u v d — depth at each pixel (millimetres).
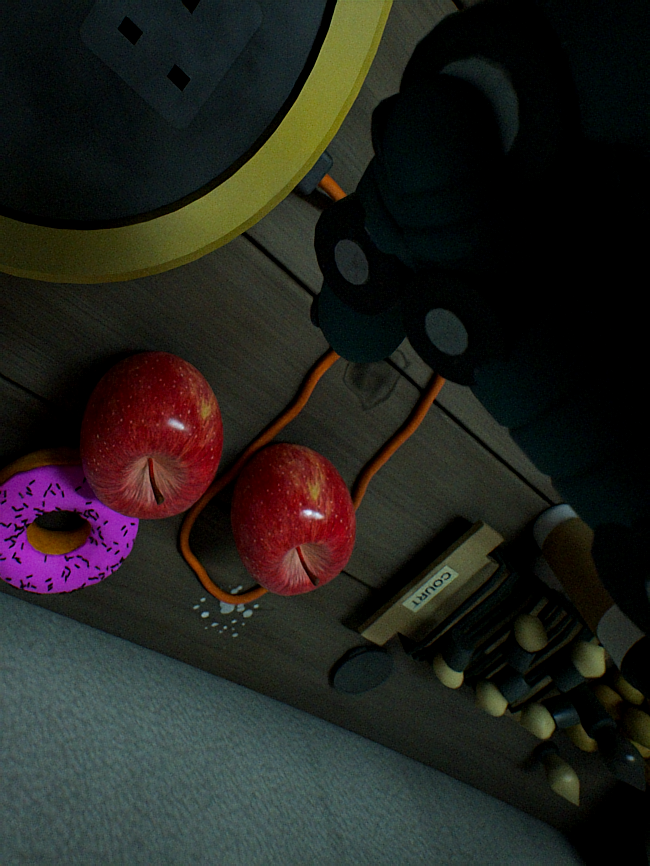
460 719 569
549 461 64
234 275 305
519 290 65
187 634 439
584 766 651
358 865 452
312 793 466
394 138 67
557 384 61
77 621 410
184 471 269
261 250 307
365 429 373
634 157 84
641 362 61
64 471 309
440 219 65
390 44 265
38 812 315
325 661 488
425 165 64
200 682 460
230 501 382
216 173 201
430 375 361
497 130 62
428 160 64
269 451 342
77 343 307
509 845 623
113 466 260
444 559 419
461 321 67
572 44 53
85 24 173
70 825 322
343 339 106
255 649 463
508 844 623
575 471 61
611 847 754
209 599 424
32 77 177
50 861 305
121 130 189
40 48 174
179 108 189
